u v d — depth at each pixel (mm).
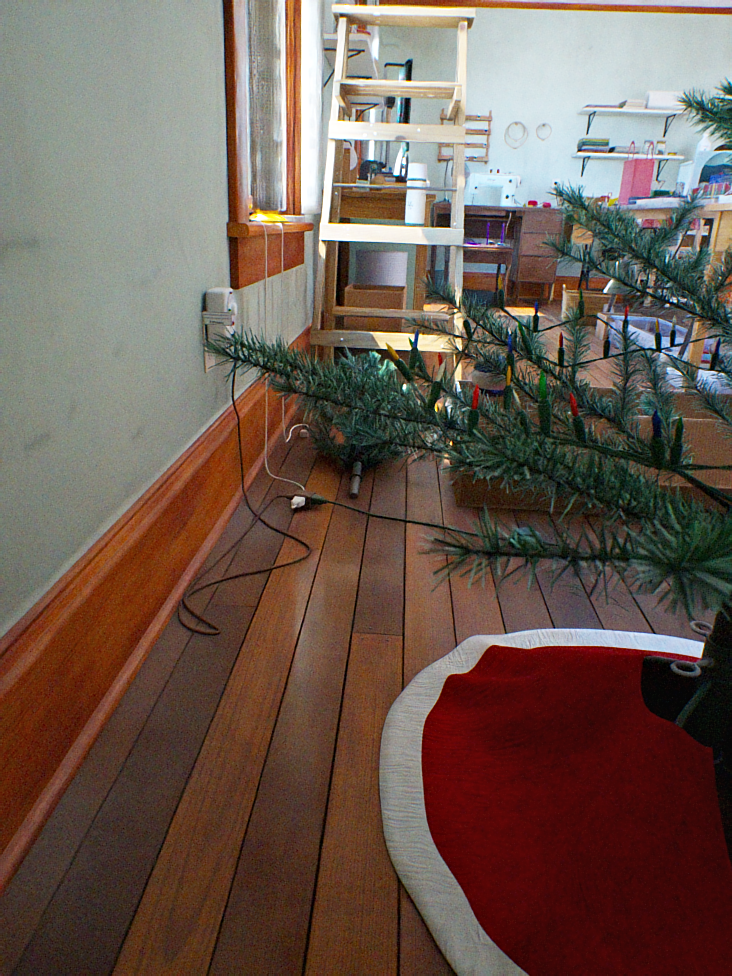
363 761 883
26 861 730
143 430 1100
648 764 724
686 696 1033
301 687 1016
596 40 5919
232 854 747
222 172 1472
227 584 1289
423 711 972
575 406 573
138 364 1064
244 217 1599
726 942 668
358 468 1759
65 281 823
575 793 792
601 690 866
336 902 700
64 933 660
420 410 699
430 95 2102
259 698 989
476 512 1659
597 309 4846
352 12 2128
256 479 1806
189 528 1309
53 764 819
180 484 1239
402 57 6035
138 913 681
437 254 6555
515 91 6075
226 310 1380
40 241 763
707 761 740
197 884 713
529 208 5907
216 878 720
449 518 1618
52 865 727
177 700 978
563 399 901
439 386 607
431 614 1219
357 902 701
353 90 2074
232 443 1610
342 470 1897
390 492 1758
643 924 660
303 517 1590
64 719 840
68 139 812
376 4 5045
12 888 701
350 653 1100
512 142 6209
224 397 1594
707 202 2790
